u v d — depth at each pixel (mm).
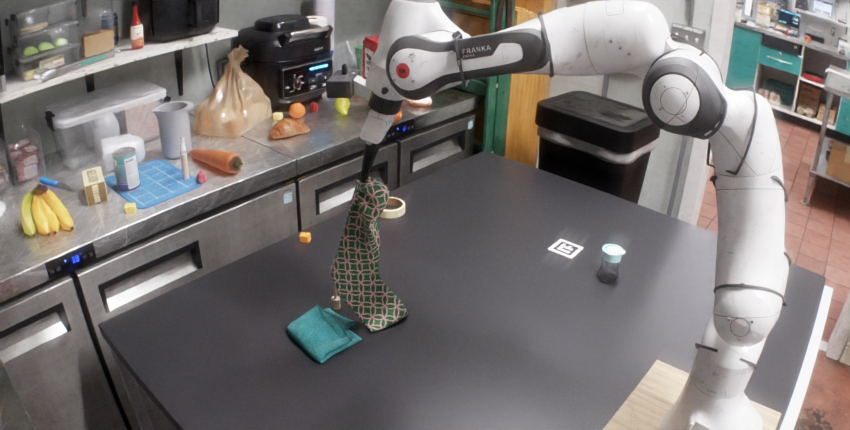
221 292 1374
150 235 1511
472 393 1129
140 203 1501
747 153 744
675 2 2309
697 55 767
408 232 1677
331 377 1149
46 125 1832
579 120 2039
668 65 726
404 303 1384
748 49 5621
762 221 761
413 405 1094
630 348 1256
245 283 1415
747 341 758
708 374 890
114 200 1515
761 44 5523
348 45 2728
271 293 1387
